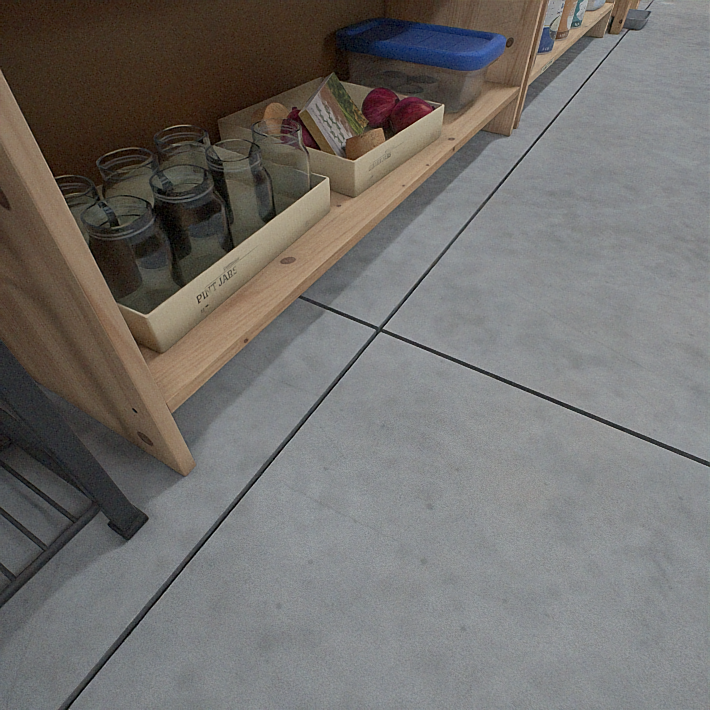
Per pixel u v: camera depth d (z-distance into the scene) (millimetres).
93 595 451
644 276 814
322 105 787
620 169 1105
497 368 661
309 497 524
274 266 623
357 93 970
